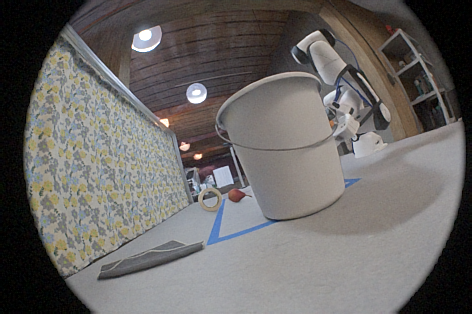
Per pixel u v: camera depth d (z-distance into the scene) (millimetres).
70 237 177
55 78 187
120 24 756
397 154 364
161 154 1061
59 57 184
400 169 247
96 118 426
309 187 269
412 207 116
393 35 760
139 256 256
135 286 139
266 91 280
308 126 275
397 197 161
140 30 865
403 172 223
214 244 282
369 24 1189
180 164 1431
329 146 287
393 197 169
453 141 145
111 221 379
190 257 238
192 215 717
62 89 226
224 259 208
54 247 120
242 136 322
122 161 554
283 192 285
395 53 1050
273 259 172
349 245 133
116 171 497
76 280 109
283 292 105
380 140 628
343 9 1143
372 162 446
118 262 224
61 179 213
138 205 601
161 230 519
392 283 52
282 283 119
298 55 563
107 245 303
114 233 365
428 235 62
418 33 844
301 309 76
